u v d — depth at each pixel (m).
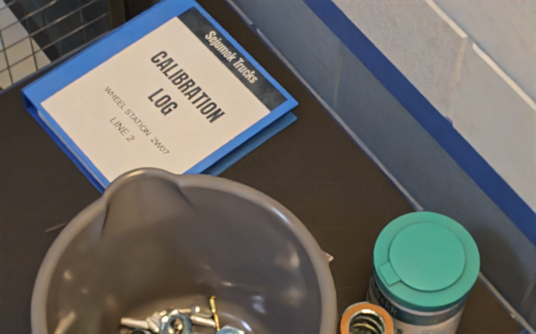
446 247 1.560
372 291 1.602
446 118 1.612
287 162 1.843
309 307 1.520
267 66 1.932
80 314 1.572
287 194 1.815
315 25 1.790
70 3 2.757
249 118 1.831
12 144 1.847
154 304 1.702
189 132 1.814
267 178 1.828
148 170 1.544
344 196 1.816
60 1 2.807
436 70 1.569
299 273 1.534
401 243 1.561
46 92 1.837
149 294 1.685
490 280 1.752
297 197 1.813
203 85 1.855
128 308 1.678
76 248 1.515
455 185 1.685
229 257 1.631
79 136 1.802
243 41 1.955
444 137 1.641
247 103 1.843
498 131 1.519
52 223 1.780
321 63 1.838
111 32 1.896
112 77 1.855
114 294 1.635
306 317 1.534
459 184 1.674
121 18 2.287
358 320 1.587
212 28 1.907
